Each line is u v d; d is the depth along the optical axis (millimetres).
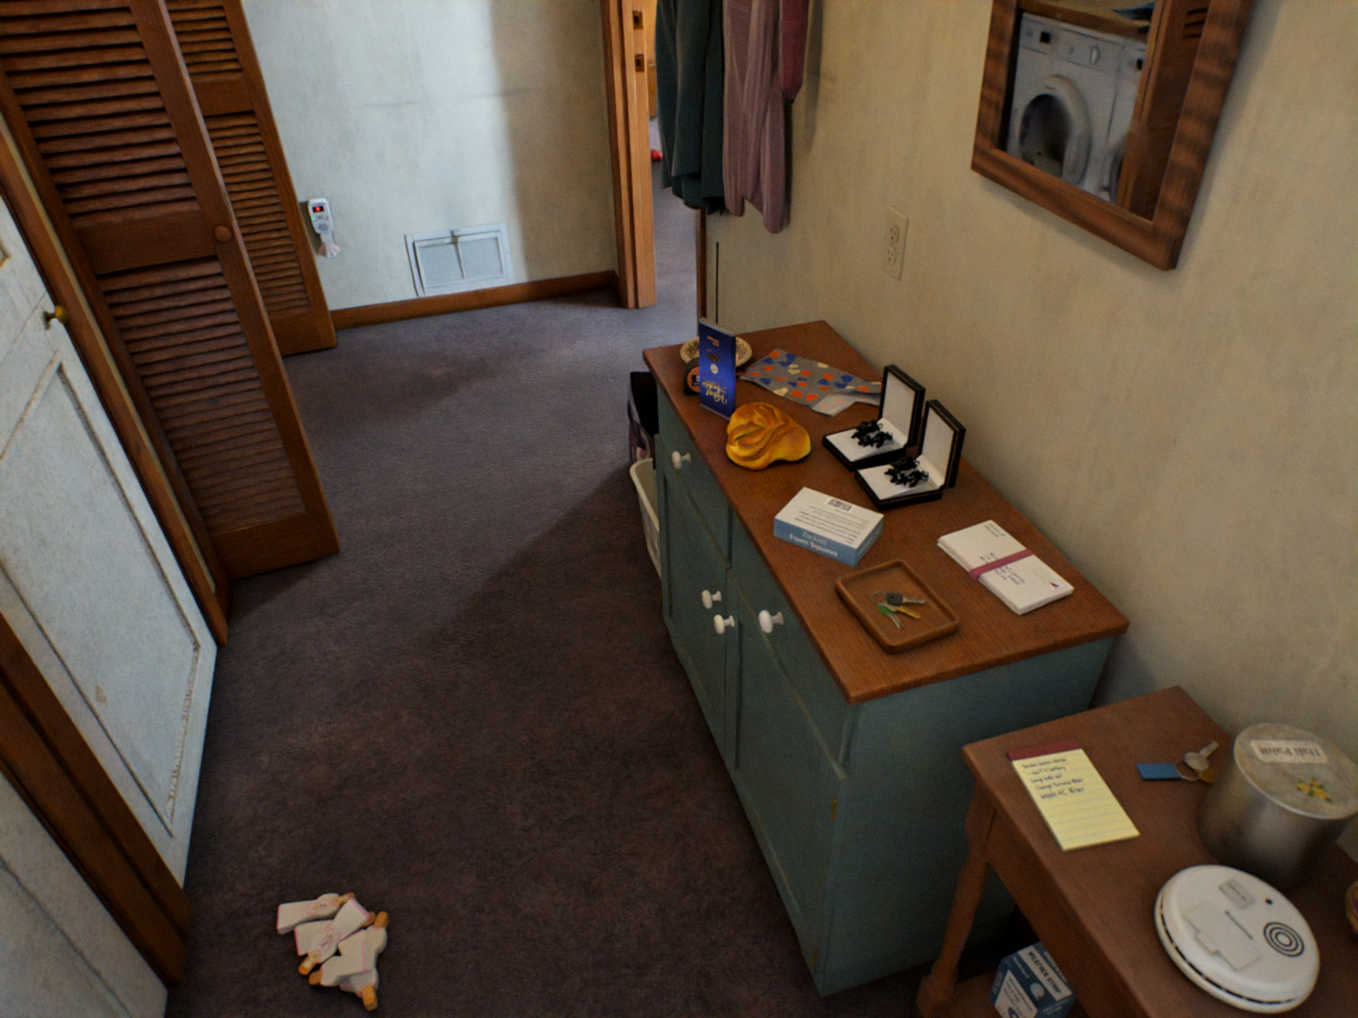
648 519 2406
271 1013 1616
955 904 1212
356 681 2233
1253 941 832
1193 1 921
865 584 1241
